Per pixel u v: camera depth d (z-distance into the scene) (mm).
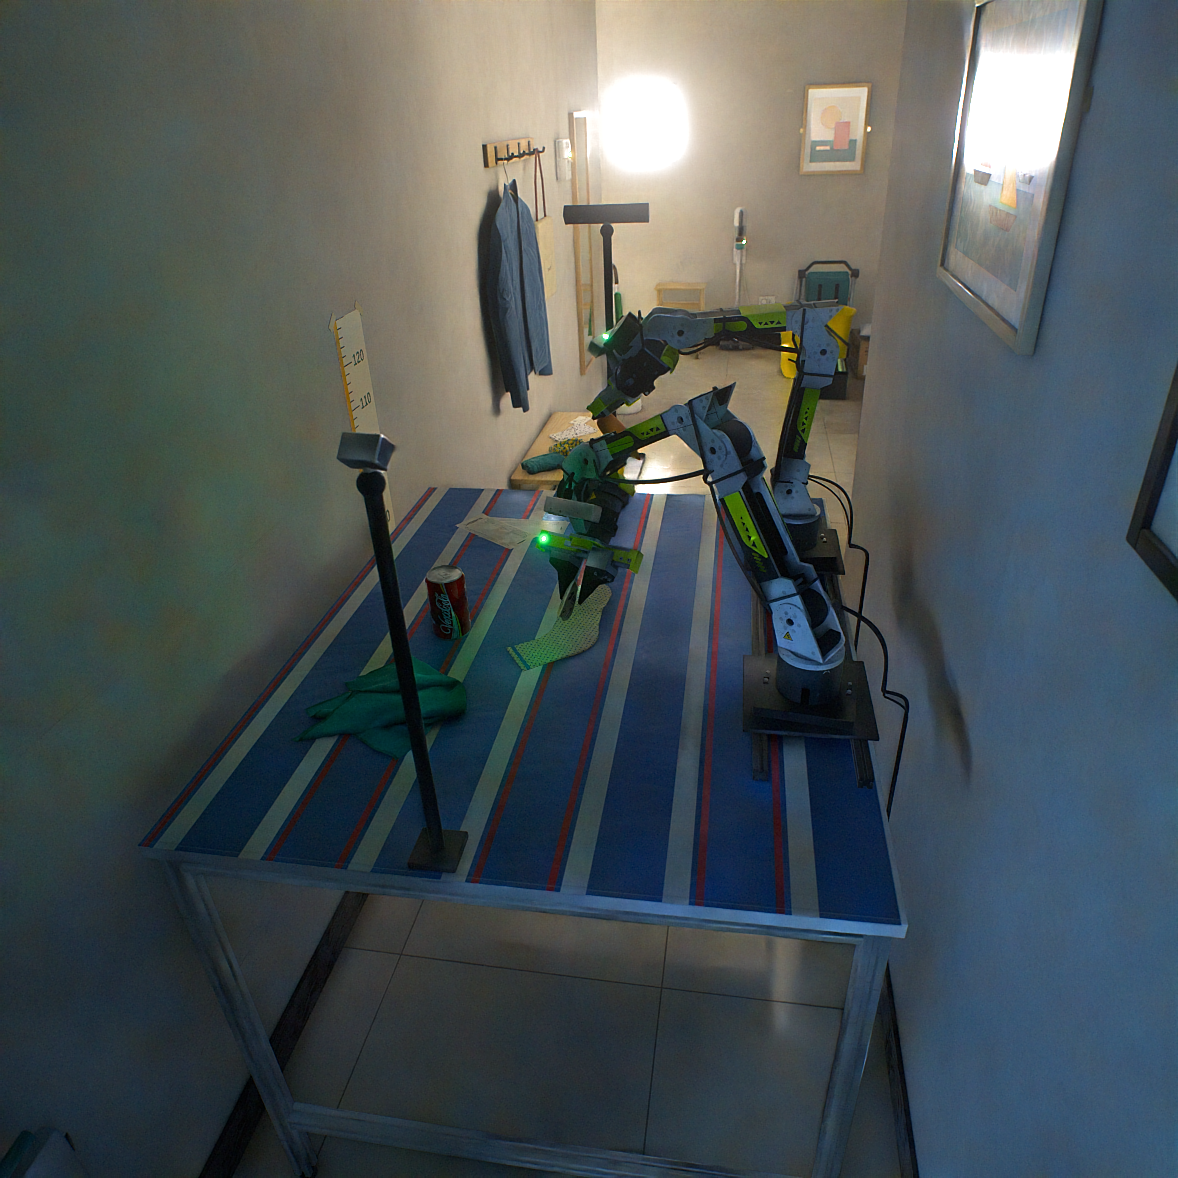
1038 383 1027
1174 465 671
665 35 5657
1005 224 1145
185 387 1305
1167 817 677
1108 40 851
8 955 1016
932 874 1422
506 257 2758
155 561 1257
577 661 1391
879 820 1058
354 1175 1508
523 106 3140
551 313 3770
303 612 1707
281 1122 1414
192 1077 1397
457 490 2041
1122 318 802
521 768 1169
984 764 1171
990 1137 1050
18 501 1005
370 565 1717
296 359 1630
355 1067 1686
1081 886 832
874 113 5680
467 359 2650
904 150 1995
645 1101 1607
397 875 1013
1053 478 965
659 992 1809
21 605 1017
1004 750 1089
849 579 2628
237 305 1429
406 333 2159
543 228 3266
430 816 997
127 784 1217
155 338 1231
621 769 1160
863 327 5696
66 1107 1117
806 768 1147
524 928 1966
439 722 1265
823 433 4796
